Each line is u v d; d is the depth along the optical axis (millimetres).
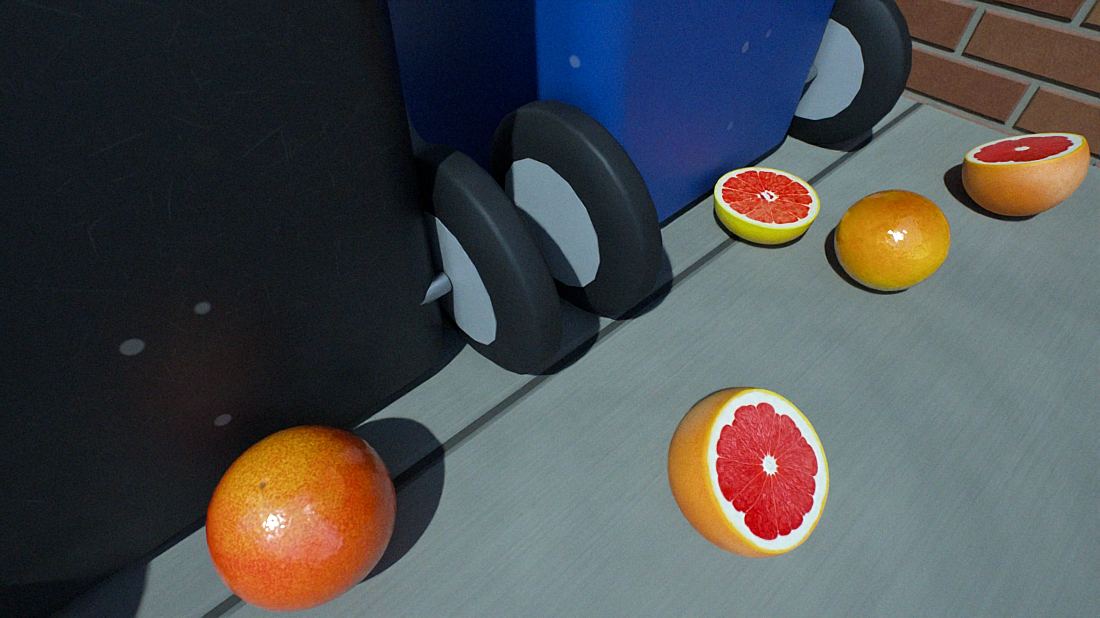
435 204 388
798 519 359
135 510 352
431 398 486
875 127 778
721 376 498
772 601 374
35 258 238
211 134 257
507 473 439
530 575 387
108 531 347
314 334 370
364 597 378
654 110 480
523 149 456
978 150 643
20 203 224
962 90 780
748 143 648
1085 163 571
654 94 466
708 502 343
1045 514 411
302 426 365
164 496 361
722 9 464
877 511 414
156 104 236
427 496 427
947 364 503
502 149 481
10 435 273
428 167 387
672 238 623
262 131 272
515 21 446
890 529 405
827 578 383
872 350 515
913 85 823
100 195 241
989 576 383
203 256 288
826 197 670
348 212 333
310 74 272
